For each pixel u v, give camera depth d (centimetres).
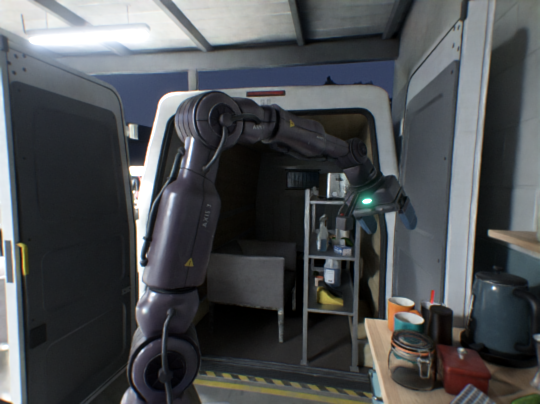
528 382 82.6
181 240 38.5
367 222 69.1
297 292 361.1
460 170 113.6
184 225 38.6
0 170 148.9
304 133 50.3
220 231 419.7
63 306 178.2
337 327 304.7
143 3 304.4
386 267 217.0
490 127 140.7
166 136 252.7
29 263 157.9
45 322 167.8
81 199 188.2
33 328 161.3
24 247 152.0
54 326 173.1
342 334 291.4
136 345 38.8
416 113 162.0
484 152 145.0
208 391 213.4
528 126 114.3
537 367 89.3
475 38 109.3
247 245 335.3
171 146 269.4
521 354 89.3
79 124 185.6
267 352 259.7
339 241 263.8
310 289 282.0
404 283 177.1
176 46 399.6
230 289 279.9
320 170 584.6
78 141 185.1
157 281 38.2
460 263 116.5
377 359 90.5
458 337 104.5
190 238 39.2
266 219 614.8
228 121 38.8
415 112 162.3
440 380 82.2
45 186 165.7
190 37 344.0
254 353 258.1
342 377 228.4
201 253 40.4
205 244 40.6
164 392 38.7
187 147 40.4
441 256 121.0
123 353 229.6
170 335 39.1
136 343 39.4
